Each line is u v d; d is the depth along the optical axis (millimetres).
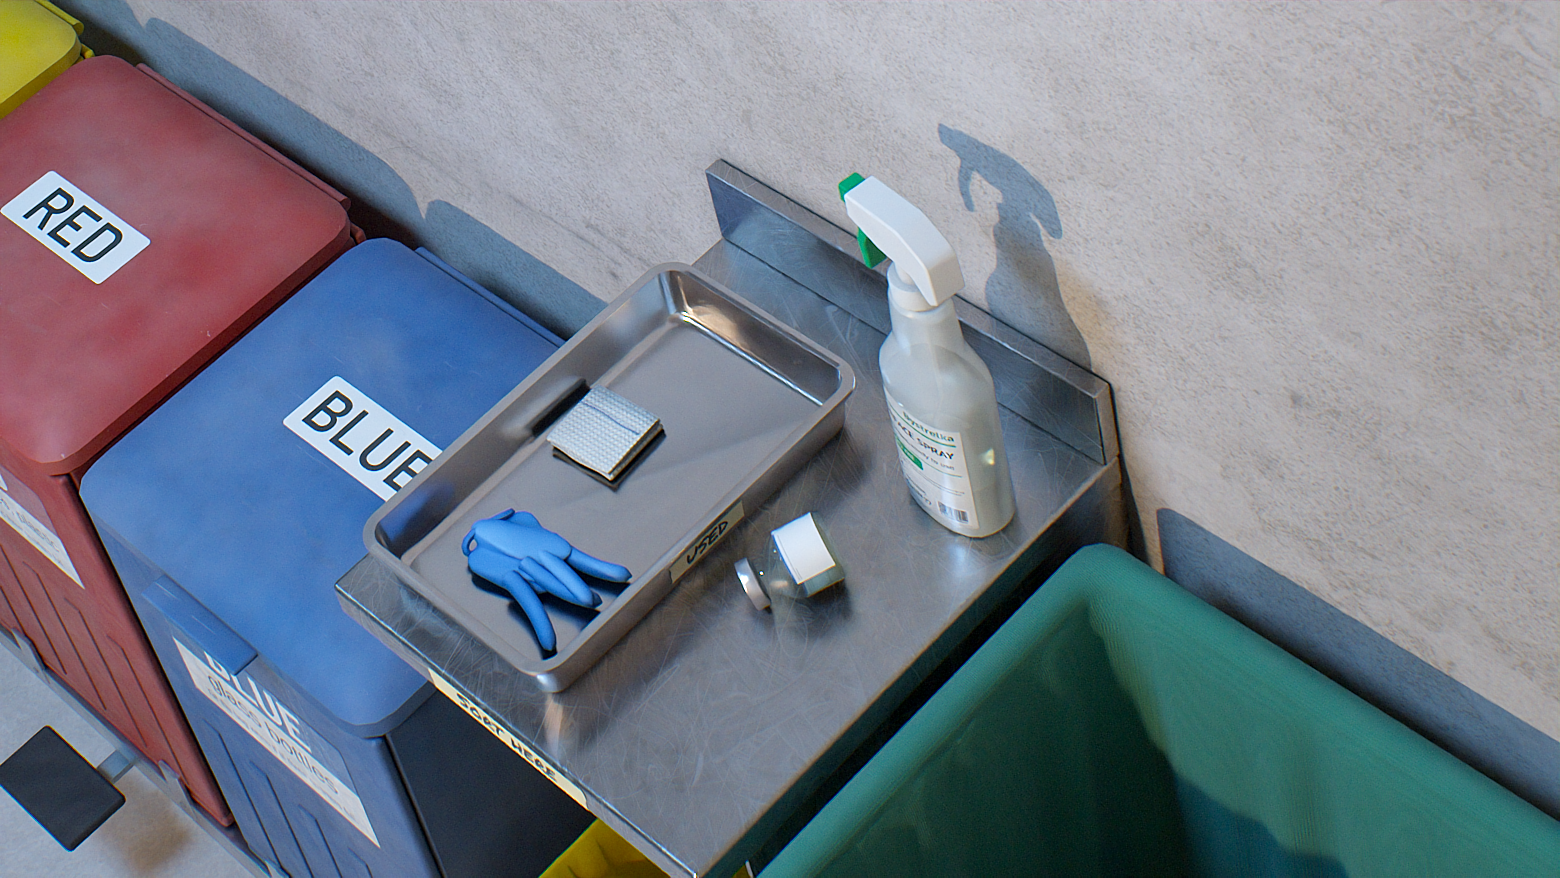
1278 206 1749
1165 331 1921
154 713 2808
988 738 1973
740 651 2006
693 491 2107
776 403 2146
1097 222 1903
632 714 1990
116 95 2825
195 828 3077
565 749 1983
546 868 2504
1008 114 1904
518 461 2160
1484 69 1547
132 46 3072
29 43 2913
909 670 1975
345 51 2657
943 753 1948
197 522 2432
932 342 1926
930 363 1940
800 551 1995
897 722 1993
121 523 2465
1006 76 1879
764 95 2128
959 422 1951
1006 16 1838
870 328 2178
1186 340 1909
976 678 1961
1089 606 2002
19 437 2558
